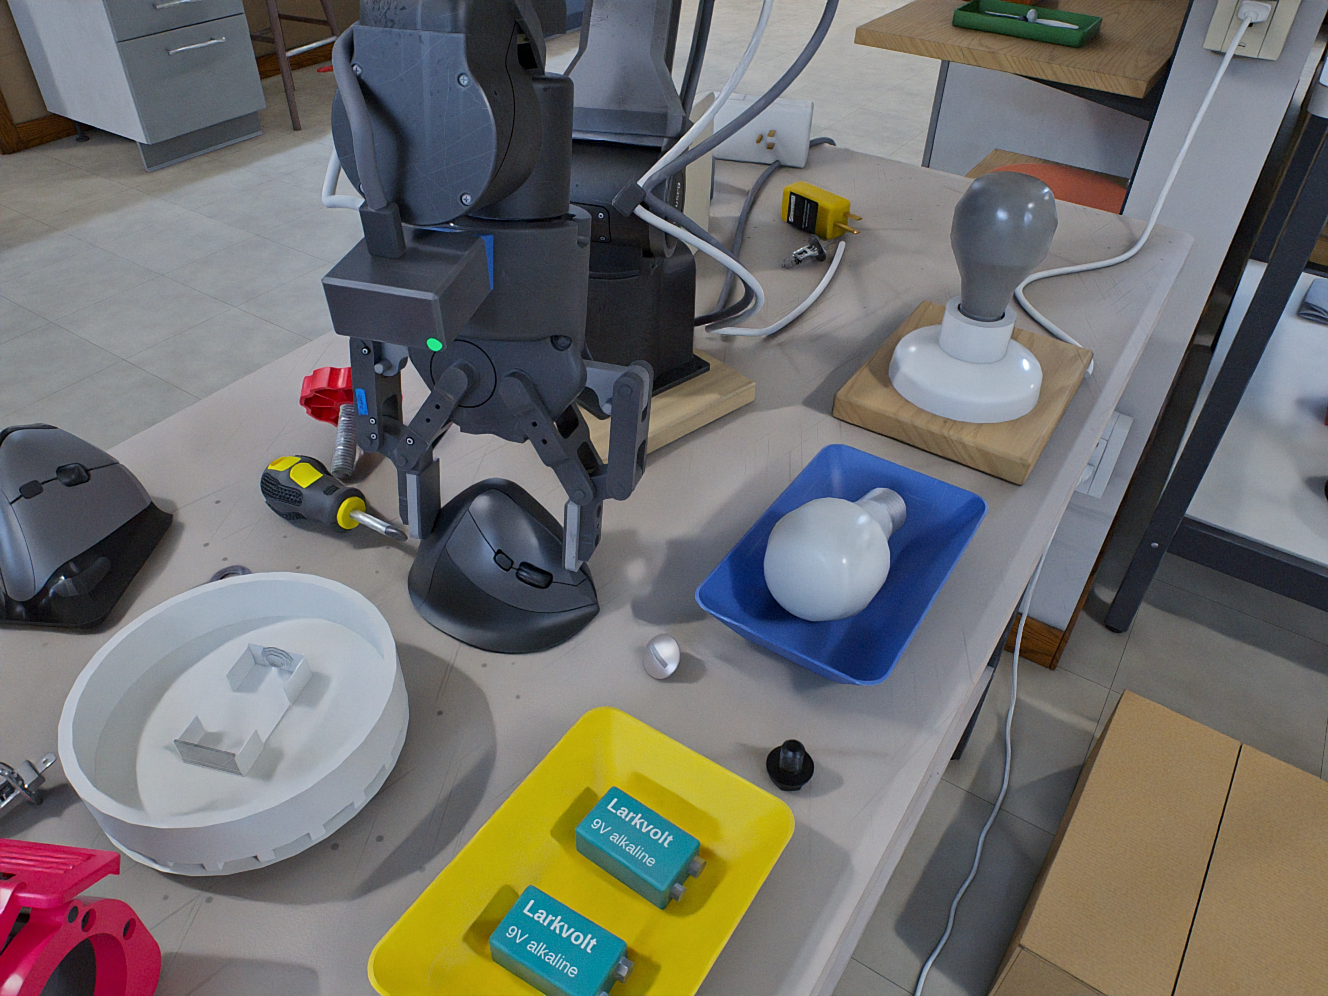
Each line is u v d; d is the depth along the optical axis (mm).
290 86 3256
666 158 507
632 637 470
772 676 453
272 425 600
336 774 356
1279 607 1615
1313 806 1118
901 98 3792
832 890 370
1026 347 661
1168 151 1025
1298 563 1335
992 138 2090
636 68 520
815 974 345
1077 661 1510
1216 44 918
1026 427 585
